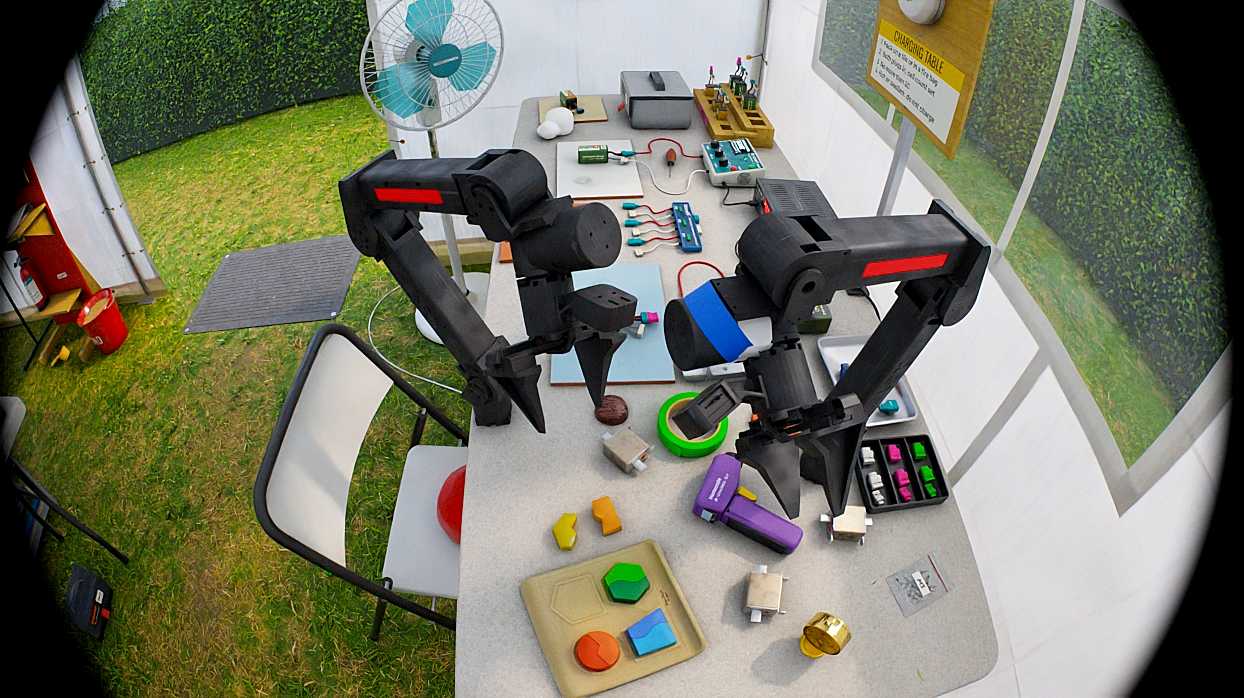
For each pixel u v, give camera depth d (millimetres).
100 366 1882
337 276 2257
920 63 715
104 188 1695
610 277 1090
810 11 1265
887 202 935
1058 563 554
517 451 836
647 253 1156
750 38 1662
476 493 785
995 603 689
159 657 1081
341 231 2499
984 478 769
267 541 1430
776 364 473
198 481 1542
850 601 667
